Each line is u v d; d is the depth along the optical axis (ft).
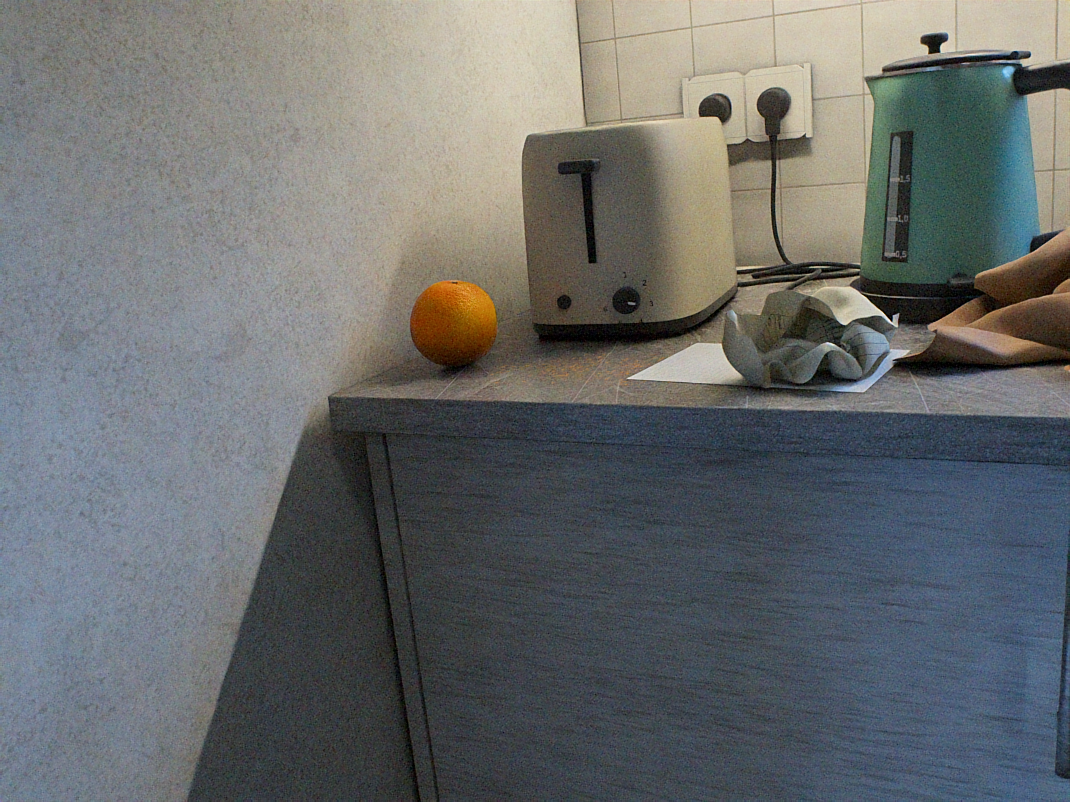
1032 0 3.332
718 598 2.381
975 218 2.639
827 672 2.307
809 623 2.293
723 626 2.396
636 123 2.749
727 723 2.466
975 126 2.602
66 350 1.913
